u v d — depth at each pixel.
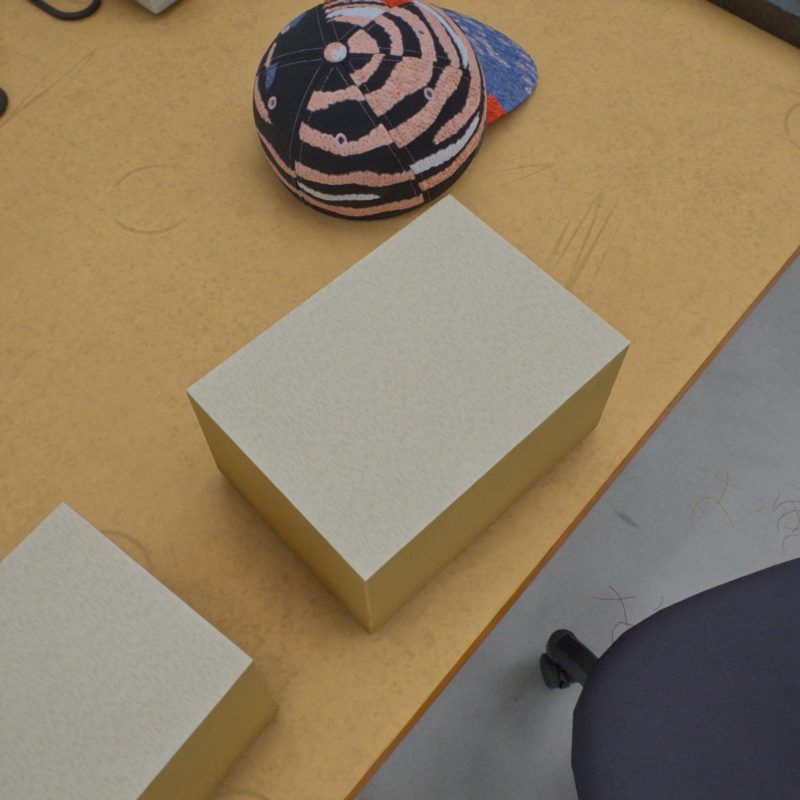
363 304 0.583
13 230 0.758
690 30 0.880
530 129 0.818
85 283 0.734
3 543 0.632
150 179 0.786
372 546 0.508
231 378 0.557
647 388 0.695
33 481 0.654
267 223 0.765
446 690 1.332
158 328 0.715
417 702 0.586
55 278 0.736
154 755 0.446
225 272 0.741
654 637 0.871
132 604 0.481
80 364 0.699
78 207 0.770
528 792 1.269
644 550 1.435
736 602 0.887
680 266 0.749
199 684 0.462
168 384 0.692
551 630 1.375
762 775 0.820
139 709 0.456
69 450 0.666
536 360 0.565
